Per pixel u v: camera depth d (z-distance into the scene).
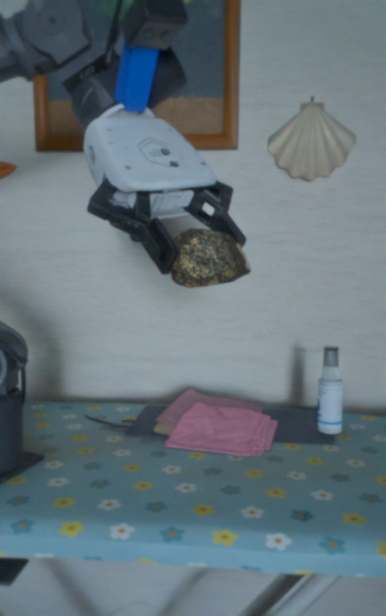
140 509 0.513
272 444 0.677
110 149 0.488
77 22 0.532
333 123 0.864
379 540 0.463
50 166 0.945
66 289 0.965
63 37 0.533
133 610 1.015
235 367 0.942
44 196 0.952
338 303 0.908
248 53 0.884
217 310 0.935
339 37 0.865
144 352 0.960
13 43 0.540
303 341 0.922
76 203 0.946
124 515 0.502
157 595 1.006
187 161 0.515
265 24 0.876
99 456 0.642
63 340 0.976
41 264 0.966
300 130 0.864
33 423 0.766
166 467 0.608
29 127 0.942
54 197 0.950
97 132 0.503
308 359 0.925
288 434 0.706
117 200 0.501
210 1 0.875
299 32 0.871
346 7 0.859
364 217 0.888
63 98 0.921
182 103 0.897
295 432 0.714
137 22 0.459
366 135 0.875
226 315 0.934
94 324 0.966
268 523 0.486
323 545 0.459
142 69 0.503
